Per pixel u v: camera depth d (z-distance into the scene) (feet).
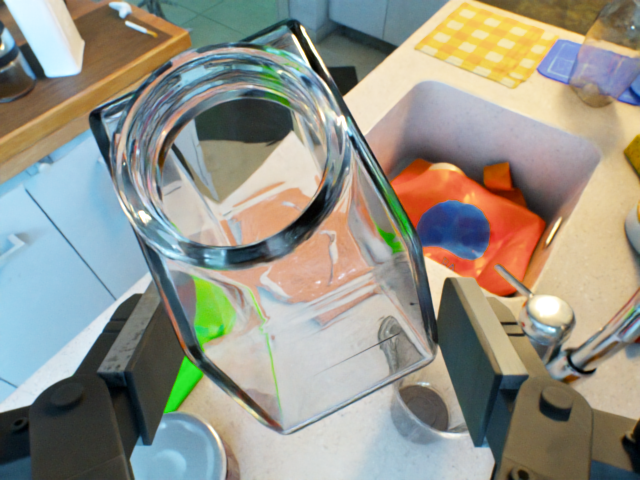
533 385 0.269
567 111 2.371
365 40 8.015
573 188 2.368
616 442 0.255
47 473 0.216
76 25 3.151
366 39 8.033
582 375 1.344
